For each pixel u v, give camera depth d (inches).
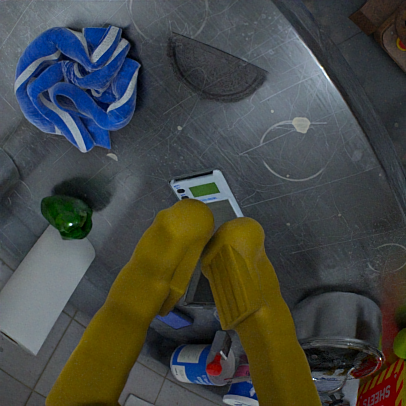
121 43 10.57
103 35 10.47
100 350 3.05
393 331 18.14
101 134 14.45
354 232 13.69
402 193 22.44
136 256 4.16
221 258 4.99
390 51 27.91
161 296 3.86
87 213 18.13
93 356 2.97
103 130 14.21
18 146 17.40
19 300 16.79
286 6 16.41
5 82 14.07
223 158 13.44
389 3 25.70
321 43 20.49
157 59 11.13
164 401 28.31
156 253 4.27
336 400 29.36
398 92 37.15
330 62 18.56
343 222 13.54
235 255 4.77
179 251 4.36
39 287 17.93
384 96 38.57
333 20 34.11
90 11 10.25
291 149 12.03
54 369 22.37
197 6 9.21
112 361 3.03
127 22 10.29
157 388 28.46
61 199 17.64
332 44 28.51
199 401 31.17
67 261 20.01
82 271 21.38
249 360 4.34
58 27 10.33
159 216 4.81
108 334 3.21
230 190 14.06
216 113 12.05
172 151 14.06
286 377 3.69
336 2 32.11
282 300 4.64
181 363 26.33
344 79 19.89
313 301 16.85
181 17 9.66
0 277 22.12
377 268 14.70
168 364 29.16
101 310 3.42
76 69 11.12
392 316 17.03
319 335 14.85
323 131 11.00
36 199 20.73
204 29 9.77
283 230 15.14
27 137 16.55
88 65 10.60
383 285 15.40
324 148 11.46
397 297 15.68
